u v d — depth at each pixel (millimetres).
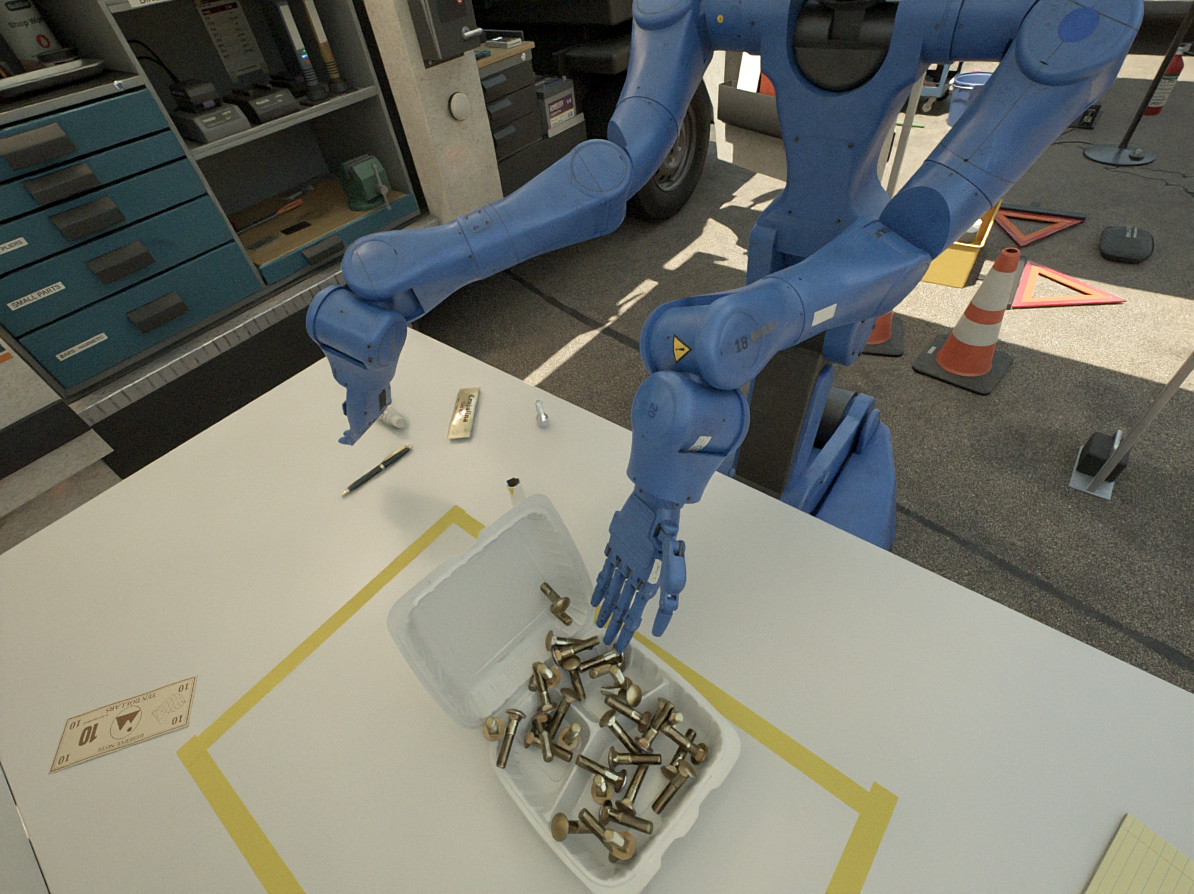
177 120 1590
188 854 594
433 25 1630
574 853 534
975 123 612
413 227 2050
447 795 607
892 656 659
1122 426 1852
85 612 823
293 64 2021
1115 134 3423
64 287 1399
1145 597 1455
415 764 632
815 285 586
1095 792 549
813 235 871
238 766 650
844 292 606
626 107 748
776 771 590
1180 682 1309
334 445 1021
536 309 2733
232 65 1936
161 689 725
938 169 637
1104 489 1684
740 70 2247
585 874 517
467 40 1728
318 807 612
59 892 582
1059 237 2688
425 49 1702
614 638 626
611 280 2849
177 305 1576
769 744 608
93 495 1561
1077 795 549
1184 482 1680
